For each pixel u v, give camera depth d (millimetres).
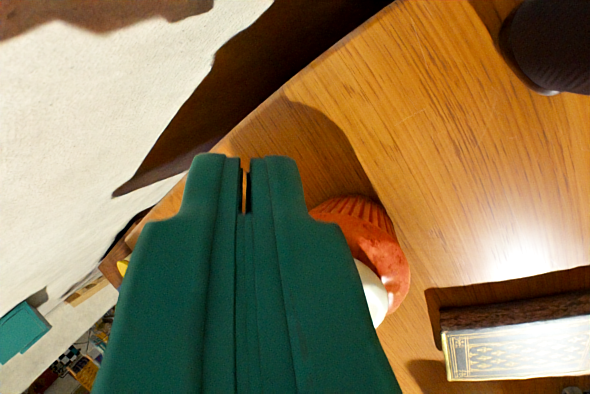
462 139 111
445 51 96
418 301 171
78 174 188
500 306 137
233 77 250
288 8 175
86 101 118
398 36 101
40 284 434
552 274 119
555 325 113
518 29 67
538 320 117
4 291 265
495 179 113
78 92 107
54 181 163
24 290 359
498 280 137
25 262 251
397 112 119
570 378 146
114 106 145
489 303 148
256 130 155
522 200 111
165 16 104
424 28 95
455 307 160
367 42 108
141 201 533
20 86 74
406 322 186
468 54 93
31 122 96
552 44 51
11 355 353
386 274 106
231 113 389
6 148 93
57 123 113
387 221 132
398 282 108
